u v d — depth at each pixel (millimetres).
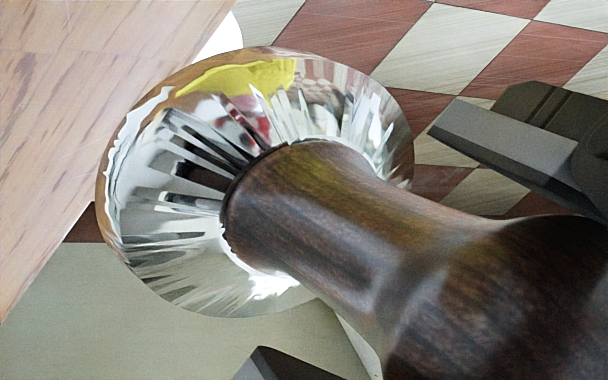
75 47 251
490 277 137
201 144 186
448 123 148
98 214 197
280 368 150
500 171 147
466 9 1724
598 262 138
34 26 242
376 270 158
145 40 257
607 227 146
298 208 179
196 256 193
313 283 174
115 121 279
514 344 134
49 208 301
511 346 134
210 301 203
